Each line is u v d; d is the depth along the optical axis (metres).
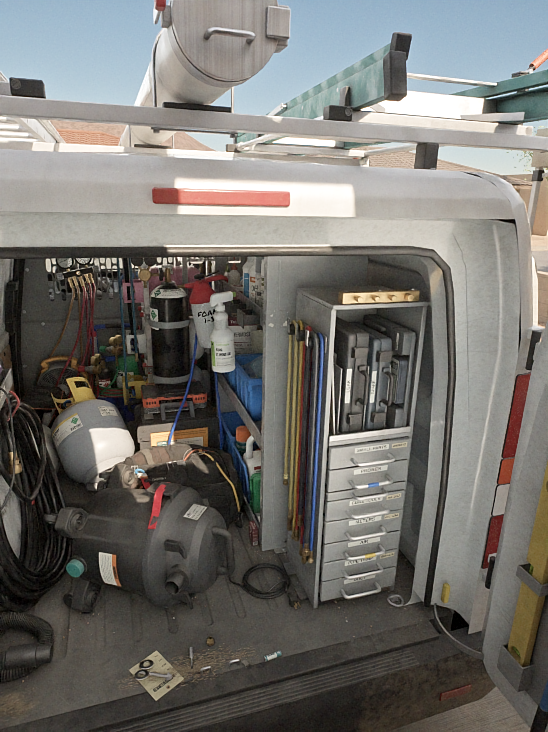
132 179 0.912
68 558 1.813
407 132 1.291
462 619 1.897
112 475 1.735
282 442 1.788
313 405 1.422
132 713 1.300
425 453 1.746
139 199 0.917
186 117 1.127
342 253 1.137
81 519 1.537
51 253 0.956
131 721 1.292
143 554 1.445
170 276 2.386
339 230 1.128
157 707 1.317
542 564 1.151
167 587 1.439
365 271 1.684
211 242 1.055
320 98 1.490
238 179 0.971
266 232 1.081
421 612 1.643
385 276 1.753
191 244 1.044
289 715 1.351
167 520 1.493
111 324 2.867
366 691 1.420
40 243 0.959
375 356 1.446
